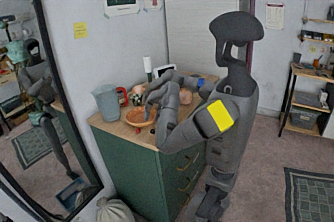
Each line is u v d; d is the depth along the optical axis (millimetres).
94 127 903
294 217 1057
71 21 706
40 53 608
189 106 934
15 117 563
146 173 847
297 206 1128
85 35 793
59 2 625
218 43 408
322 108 1531
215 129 379
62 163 797
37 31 571
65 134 795
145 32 1187
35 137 654
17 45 517
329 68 1534
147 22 1180
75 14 713
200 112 391
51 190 748
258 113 2356
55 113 729
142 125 781
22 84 569
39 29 576
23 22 513
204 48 1305
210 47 1277
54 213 767
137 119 842
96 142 980
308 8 1455
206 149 538
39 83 634
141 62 1224
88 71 864
